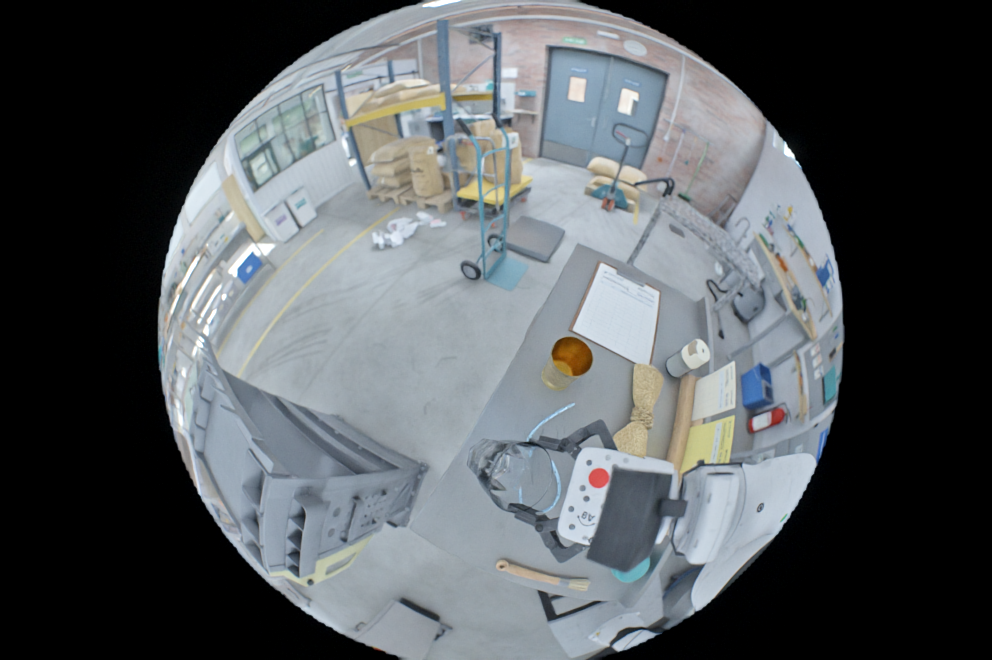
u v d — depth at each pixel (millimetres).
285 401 660
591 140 2920
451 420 1222
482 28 1217
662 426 380
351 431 947
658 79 1224
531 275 1819
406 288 1736
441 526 291
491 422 395
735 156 1377
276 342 1441
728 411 1171
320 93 2400
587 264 620
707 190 2254
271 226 1982
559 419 398
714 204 2340
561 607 582
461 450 367
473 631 457
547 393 425
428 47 1720
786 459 52
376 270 1859
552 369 358
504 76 2254
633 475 98
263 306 1668
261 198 1728
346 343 1462
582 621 222
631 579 184
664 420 386
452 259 1914
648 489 86
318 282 1809
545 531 163
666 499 85
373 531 544
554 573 240
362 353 1425
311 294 1727
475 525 296
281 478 215
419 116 3207
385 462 781
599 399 417
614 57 1231
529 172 3132
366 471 633
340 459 642
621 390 426
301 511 239
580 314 518
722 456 216
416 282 1769
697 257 2175
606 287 568
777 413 745
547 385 427
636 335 490
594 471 172
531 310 1631
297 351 1408
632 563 62
